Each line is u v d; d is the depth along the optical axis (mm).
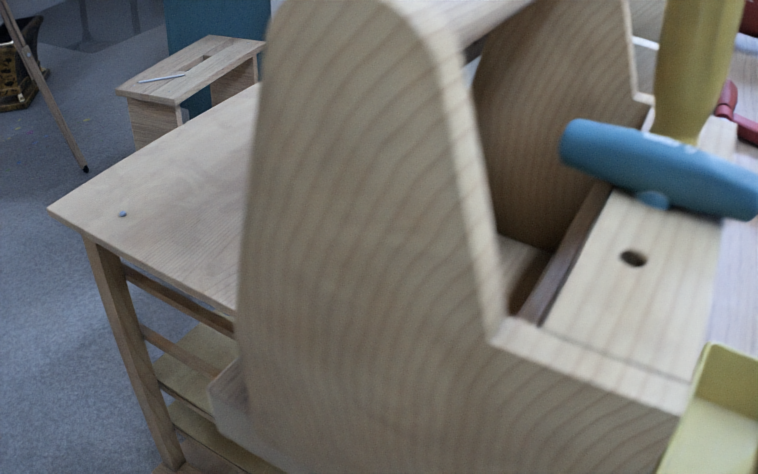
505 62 326
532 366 163
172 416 999
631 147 215
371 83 144
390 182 157
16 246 1712
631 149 215
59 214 685
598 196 310
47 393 1289
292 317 208
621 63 292
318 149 163
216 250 640
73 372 1347
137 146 1558
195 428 983
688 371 157
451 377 182
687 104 228
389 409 207
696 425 274
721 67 216
